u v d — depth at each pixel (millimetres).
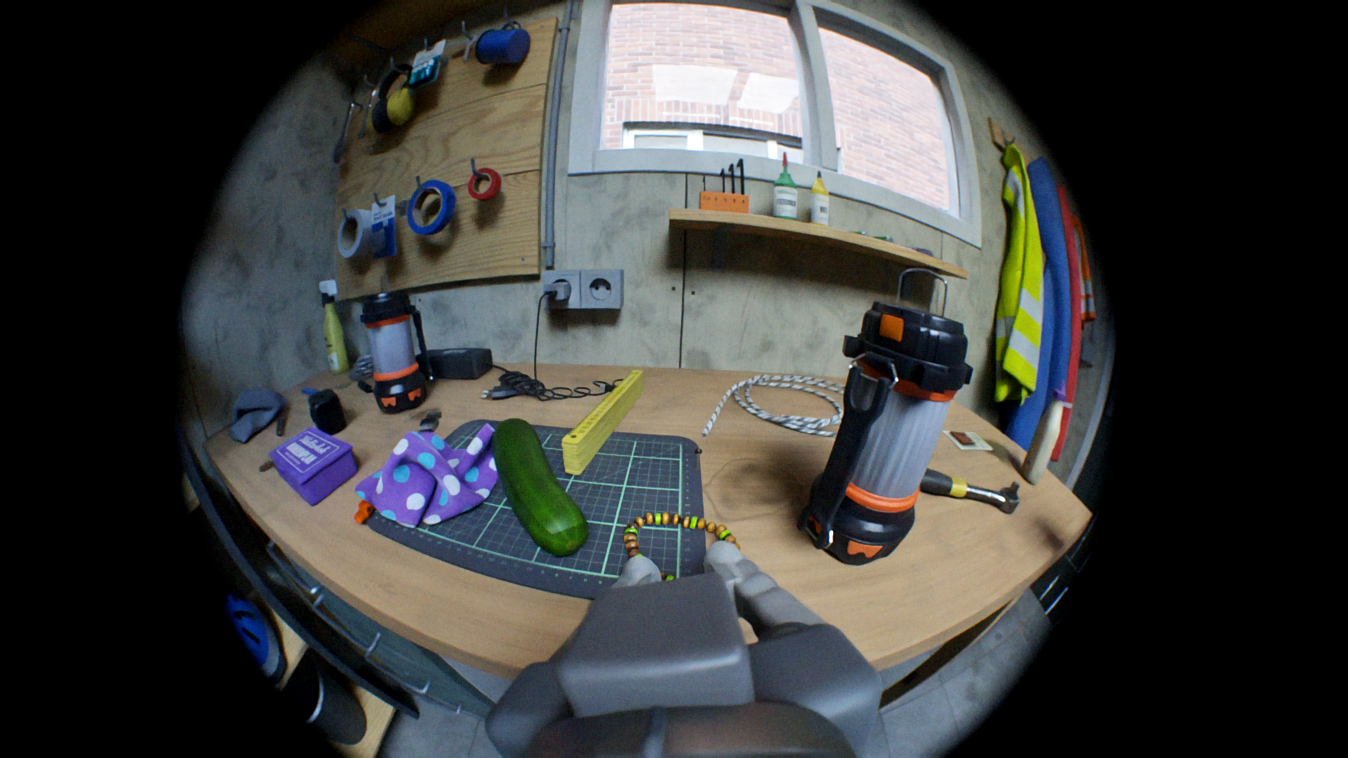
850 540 178
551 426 385
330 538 166
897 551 187
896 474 159
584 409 441
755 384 533
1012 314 425
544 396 457
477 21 333
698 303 581
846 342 180
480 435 270
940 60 242
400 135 441
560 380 548
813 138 456
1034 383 407
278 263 377
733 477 302
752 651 56
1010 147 261
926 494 244
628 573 151
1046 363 392
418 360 529
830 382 554
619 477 296
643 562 154
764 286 559
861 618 142
